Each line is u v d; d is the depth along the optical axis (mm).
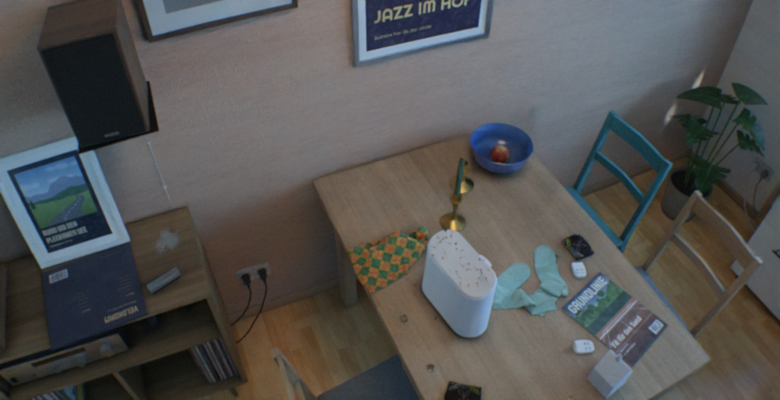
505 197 2031
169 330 1850
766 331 2427
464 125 2277
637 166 3144
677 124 3030
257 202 2083
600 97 2541
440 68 2017
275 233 2239
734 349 2369
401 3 1749
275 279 2436
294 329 2484
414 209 1989
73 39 1161
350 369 2348
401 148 2214
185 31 1499
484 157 2169
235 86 1712
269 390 2272
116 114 1321
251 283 2386
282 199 2128
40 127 1505
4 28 1278
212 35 1564
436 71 2018
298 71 1775
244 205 2066
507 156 2108
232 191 1995
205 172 1886
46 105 1471
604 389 1469
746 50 2689
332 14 1685
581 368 1549
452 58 2008
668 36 2451
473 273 1517
